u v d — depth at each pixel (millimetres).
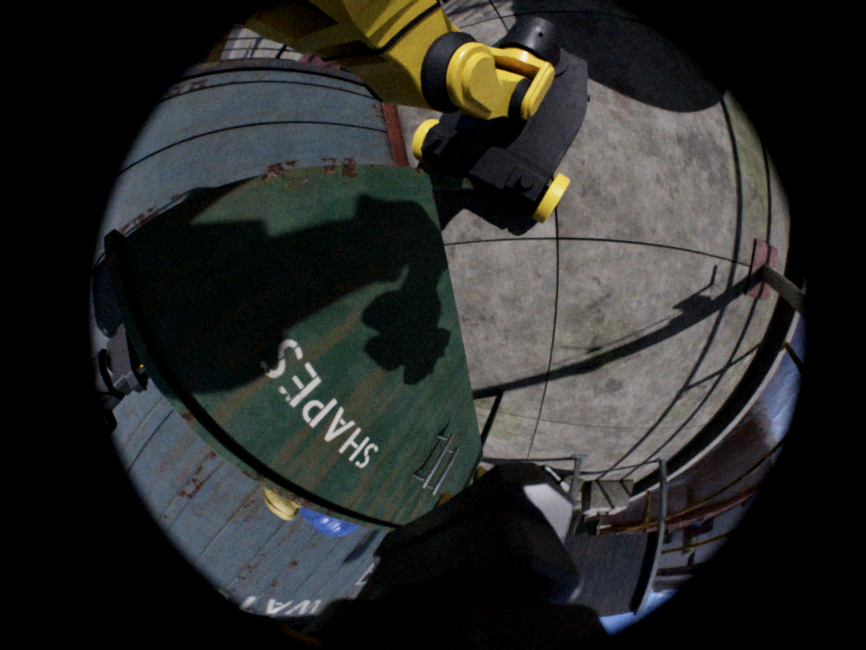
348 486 231
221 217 93
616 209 542
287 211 157
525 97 284
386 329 317
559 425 1283
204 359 90
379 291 299
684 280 477
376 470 291
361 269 264
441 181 460
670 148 263
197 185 150
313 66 235
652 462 985
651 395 788
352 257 248
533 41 149
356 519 219
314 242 196
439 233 436
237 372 122
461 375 599
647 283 598
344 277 241
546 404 1230
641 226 513
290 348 179
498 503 57
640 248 556
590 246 673
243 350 130
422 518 75
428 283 414
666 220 433
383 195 280
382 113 611
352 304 256
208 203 76
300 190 164
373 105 554
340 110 440
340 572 375
